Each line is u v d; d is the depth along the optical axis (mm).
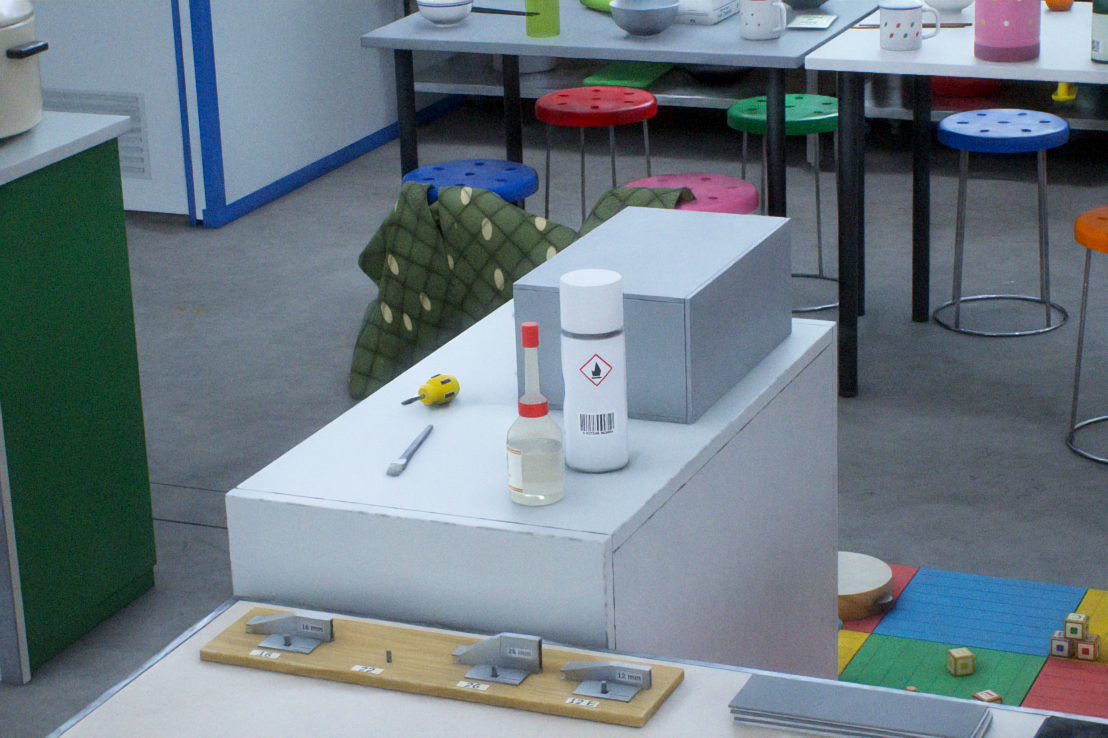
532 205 7205
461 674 2460
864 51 5361
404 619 2618
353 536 2639
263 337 6148
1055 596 4522
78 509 4484
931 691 4184
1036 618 4437
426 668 2475
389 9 7913
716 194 5421
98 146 4437
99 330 4492
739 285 2934
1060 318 6052
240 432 5519
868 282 6385
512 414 2887
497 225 5468
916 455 5233
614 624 2572
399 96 5788
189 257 6834
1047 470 5126
